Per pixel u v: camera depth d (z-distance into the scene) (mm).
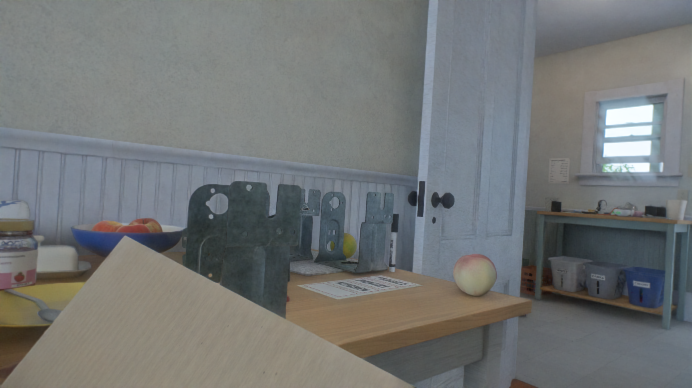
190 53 1127
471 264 774
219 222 594
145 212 1065
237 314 130
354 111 1505
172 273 186
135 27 1039
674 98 3892
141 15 1047
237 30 1210
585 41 4394
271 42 1281
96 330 199
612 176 4255
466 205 1652
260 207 452
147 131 1066
